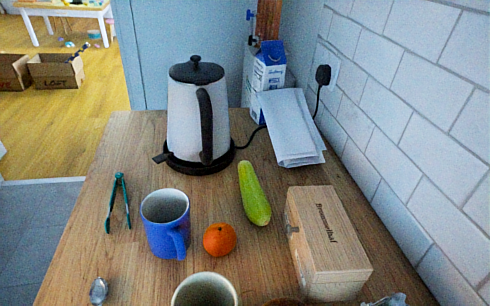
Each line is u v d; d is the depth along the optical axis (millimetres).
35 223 1619
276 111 735
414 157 488
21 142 2198
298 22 992
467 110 391
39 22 4782
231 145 739
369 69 599
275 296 452
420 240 484
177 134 630
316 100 865
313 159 678
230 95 1628
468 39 387
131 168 673
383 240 550
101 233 526
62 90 2917
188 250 508
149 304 431
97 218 552
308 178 681
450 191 423
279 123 711
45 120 2460
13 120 2431
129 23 1312
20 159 2042
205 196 615
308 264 422
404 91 503
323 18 793
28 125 2385
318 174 695
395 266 507
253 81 830
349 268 401
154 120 847
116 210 571
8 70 2704
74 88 2955
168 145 676
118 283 454
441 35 426
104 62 3580
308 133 692
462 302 416
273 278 476
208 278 381
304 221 463
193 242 522
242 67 1541
